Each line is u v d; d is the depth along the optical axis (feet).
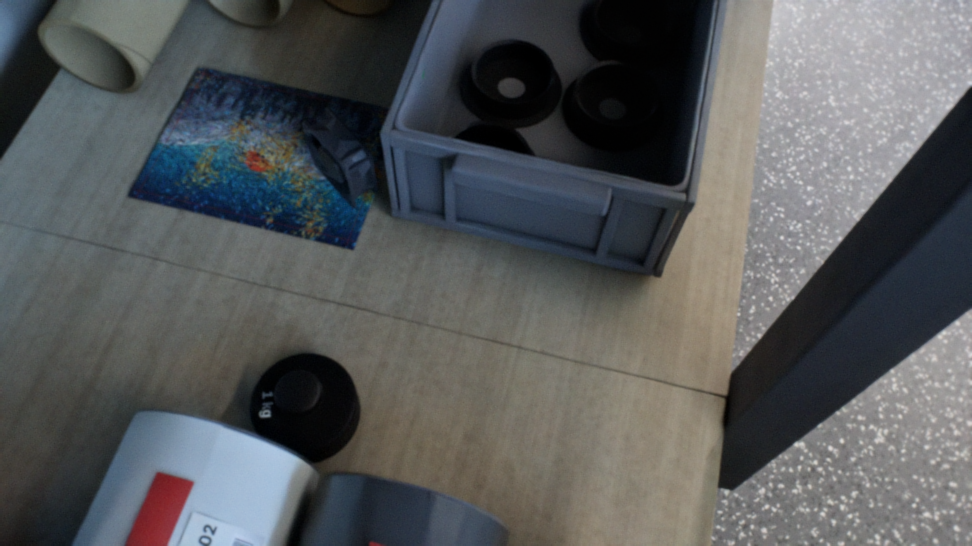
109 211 2.170
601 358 2.011
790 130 3.107
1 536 1.775
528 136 2.268
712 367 2.008
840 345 1.441
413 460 1.879
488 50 2.327
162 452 1.479
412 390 1.958
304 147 2.278
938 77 3.253
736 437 1.960
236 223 2.164
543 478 1.867
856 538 2.399
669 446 1.911
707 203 2.235
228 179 2.221
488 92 2.330
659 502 1.849
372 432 1.907
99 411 1.913
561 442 1.908
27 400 1.920
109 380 1.949
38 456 1.859
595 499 1.848
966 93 1.073
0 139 2.762
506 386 1.970
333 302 2.069
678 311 2.077
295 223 2.161
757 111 2.391
